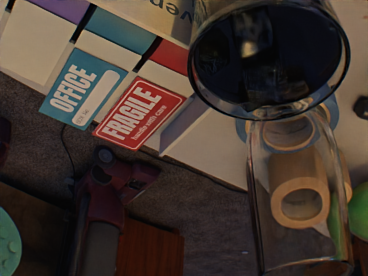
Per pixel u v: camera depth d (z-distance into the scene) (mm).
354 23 367
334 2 355
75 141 1745
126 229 1987
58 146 1775
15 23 305
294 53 232
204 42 230
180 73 329
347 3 355
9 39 315
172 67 324
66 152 1803
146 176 1753
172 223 2174
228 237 2265
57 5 292
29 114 1650
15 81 1535
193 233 2246
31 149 1819
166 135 363
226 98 256
